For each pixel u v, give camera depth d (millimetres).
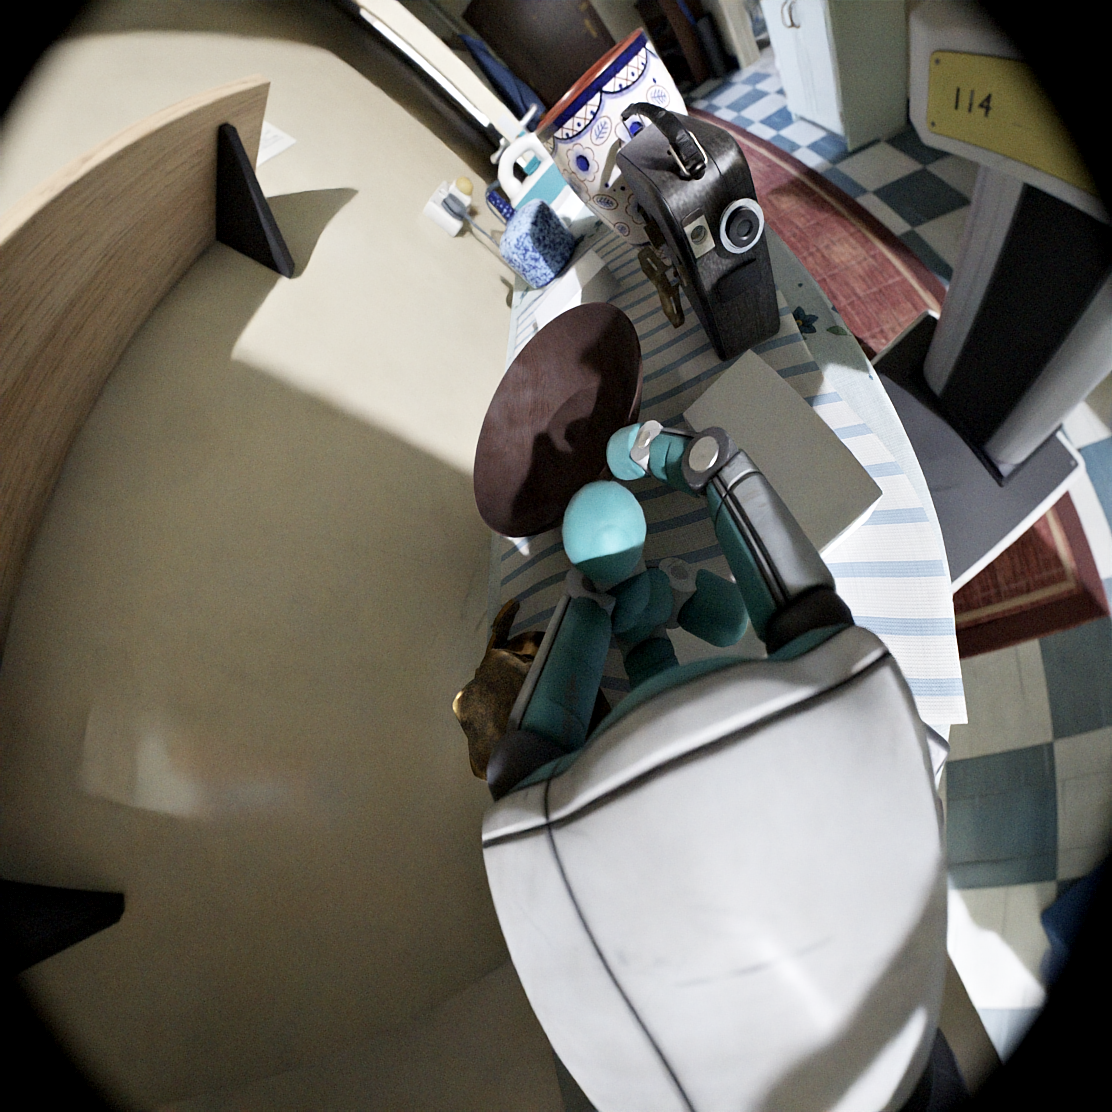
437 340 420
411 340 382
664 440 94
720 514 65
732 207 78
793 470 102
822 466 92
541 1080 115
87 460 92
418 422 372
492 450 285
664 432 97
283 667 208
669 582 92
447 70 295
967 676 280
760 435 116
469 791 315
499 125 399
